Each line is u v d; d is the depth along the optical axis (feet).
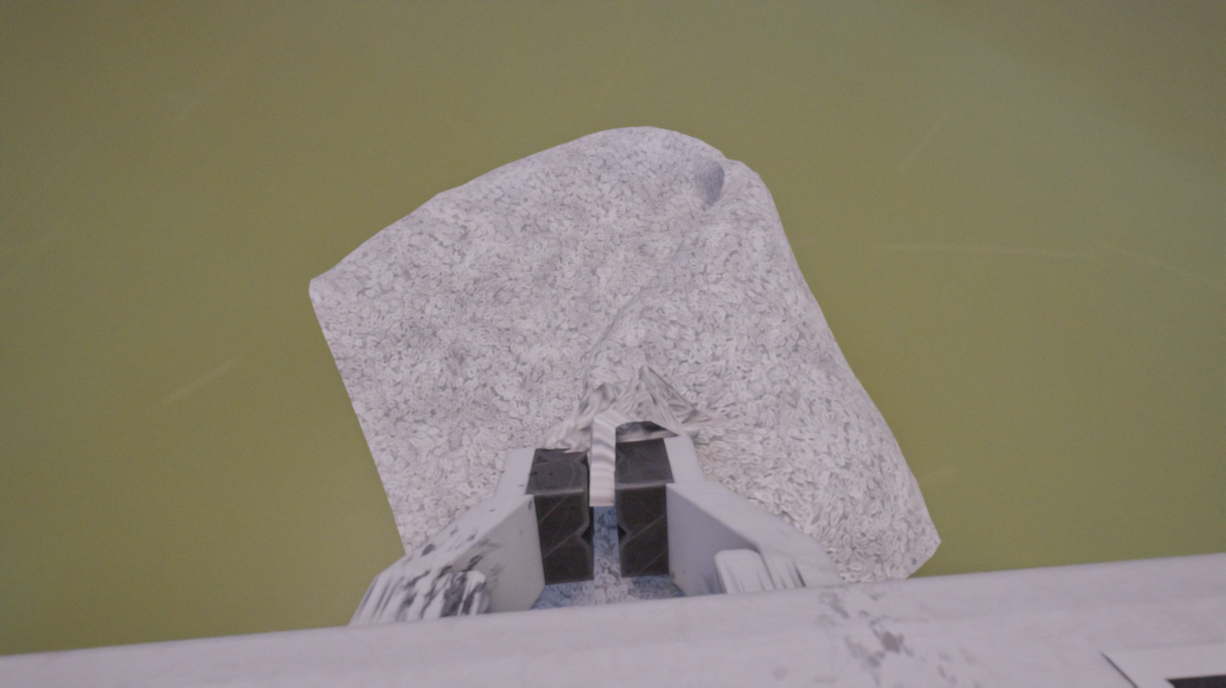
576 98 0.750
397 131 0.678
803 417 0.352
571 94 0.755
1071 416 0.485
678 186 0.537
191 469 0.407
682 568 0.267
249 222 0.567
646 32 0.882
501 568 0.243
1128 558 0.411
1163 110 0.831
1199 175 0.730
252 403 0.443
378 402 0.419
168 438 0.421
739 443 0.339
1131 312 0.567
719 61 0.839
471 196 0.488
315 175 0.618
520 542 0.255
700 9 0.947
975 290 0.573
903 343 0.523
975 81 0.850
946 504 0.428
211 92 0.704
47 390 0.439
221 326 0.486
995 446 0.462
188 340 0.475
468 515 0.245
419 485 0.397
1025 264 0.602
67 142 0.625
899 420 0.471
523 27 0.866
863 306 0.549
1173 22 1.040
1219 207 0.689
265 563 0.372
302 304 0.507
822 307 0.545
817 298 0.552
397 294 0.440
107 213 0.562
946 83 0.841
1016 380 0.505
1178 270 0.612
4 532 0.373
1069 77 0.878
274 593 0.361
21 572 0.359
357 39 0.810
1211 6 1.101
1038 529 0.420
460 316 0.443
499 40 0.835
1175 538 0.423
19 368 0.449
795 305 0.398
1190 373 0.523
